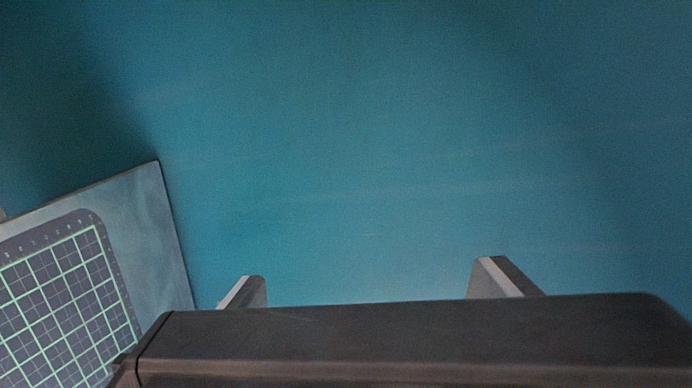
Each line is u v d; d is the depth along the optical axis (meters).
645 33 0.180
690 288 0.217
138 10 0.322
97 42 0.364
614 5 0.181
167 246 0.429
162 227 0.417
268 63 0.284
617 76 0.192
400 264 0.308
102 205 0.356
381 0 0.228
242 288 0.135
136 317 0.416
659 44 0.179
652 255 0.219
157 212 0.407
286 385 0.067
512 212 0.247
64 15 0.369
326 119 0.282
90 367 0.386
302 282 0.375
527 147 0.226
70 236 0.337
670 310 0.057
